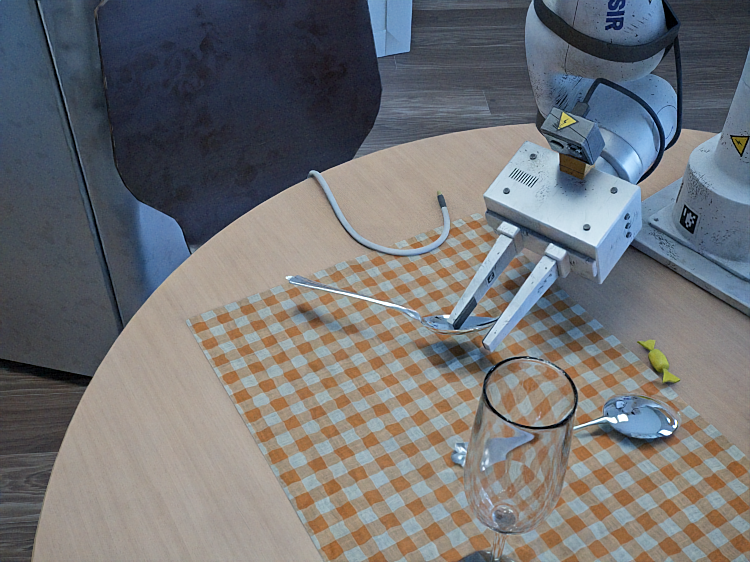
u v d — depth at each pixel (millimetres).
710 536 645
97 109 1244
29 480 1539
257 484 673
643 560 629
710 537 644
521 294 728
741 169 820
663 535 645
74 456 691
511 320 725
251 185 1361
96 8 1100
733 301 830
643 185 985
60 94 1248
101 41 1119
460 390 746
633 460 695
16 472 1551
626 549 635
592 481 679
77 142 1280
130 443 701
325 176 989
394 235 910
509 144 1046
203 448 698
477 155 1027
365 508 657
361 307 824
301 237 905
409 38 2760
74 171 1321
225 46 1234
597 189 734
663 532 647
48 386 1703
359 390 746
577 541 637
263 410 727
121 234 1397
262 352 778
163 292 837
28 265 1493
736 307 830
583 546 634
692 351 789
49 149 1302
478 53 2795
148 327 801
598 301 838
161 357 773
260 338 791
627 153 750
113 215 1370
